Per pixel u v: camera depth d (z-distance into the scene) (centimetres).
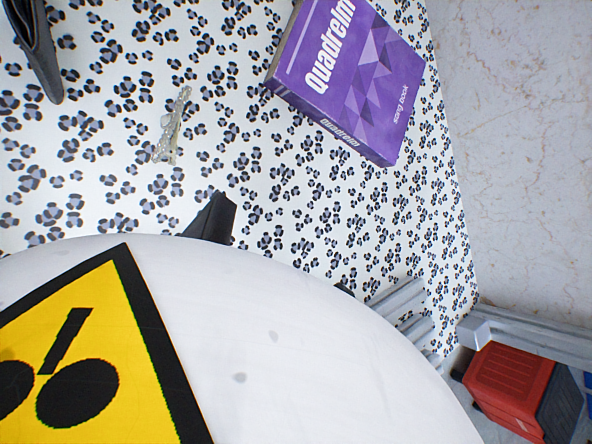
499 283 55.7
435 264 53.5
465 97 50.9
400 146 45.2
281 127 39.0
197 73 34.0
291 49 36.4
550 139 43.4
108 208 30.1
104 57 29.8
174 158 32.0
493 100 47.7
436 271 53.7
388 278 48.2
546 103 42.6
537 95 43.1
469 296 58.3
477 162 52.5
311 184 41.3
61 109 28.3
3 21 26.3
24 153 27.0
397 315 44.9
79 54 28.9
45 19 24.1
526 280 51.8
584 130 40.2
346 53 40.3
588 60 38.0
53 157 28.0
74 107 28.7
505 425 164.2
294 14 38.0
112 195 30.2
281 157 39.1
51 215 28.0
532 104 43.9
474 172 53.4
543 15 40.1
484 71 47.5
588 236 43.2
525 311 53.5
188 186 33.7
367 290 46.2
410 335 46.3
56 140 28.1
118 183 30.5
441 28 50.7
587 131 40.0
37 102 27.4
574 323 47.9
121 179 30.6
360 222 45.4
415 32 50.6
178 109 31.8
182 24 33.2
